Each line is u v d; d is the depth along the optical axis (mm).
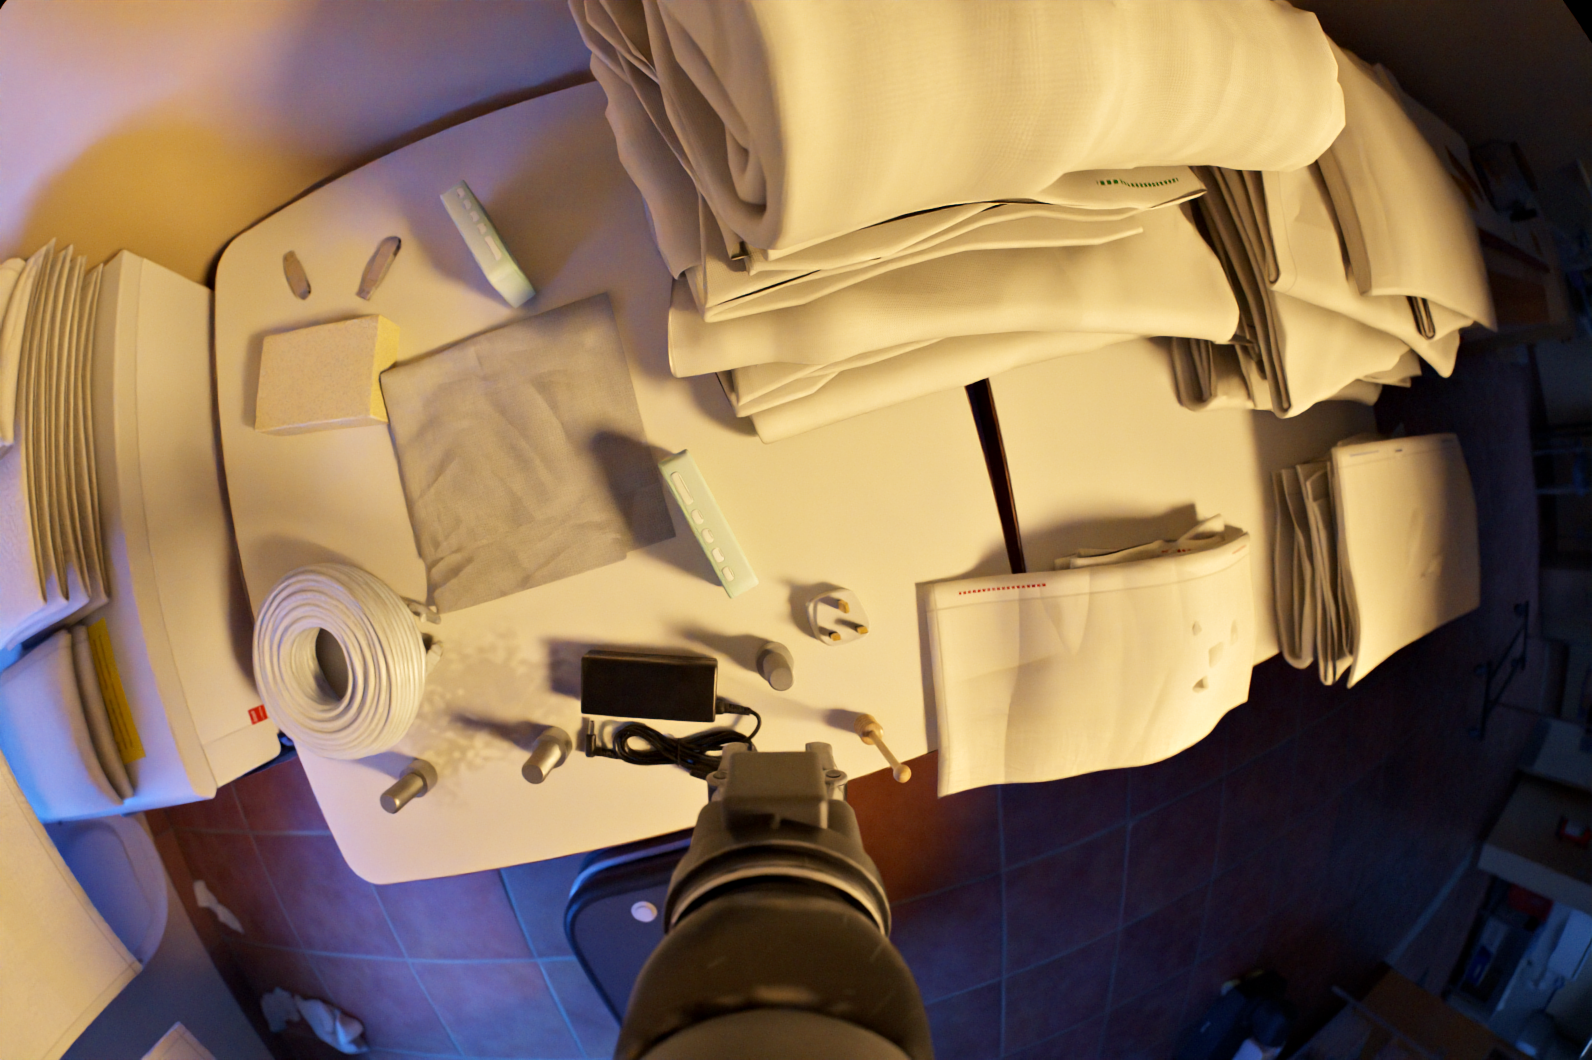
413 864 432
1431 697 1607
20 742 211
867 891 143
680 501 384
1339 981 1686
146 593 300
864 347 321
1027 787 1305
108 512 277
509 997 1177
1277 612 526
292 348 364
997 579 464
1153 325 332
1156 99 135
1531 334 1004
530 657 439
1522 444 1783
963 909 1306
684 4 106
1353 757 1512
